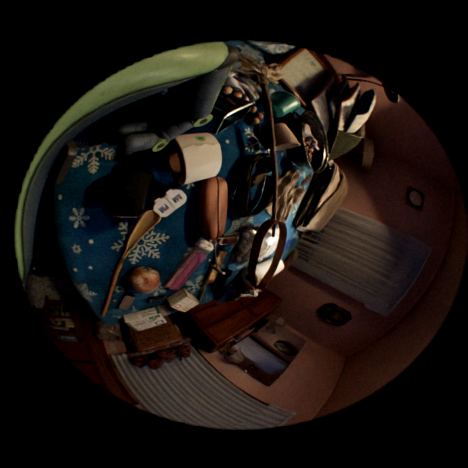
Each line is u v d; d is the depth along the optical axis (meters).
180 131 0.059
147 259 0.299
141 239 0.267
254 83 0.154
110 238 0.206
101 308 0.209
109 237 0.203
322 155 0.561
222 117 0.166
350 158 1.070
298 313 1.574
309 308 1.473
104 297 0.218
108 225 0.193
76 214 0.124
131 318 0.284
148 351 0.526
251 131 0.307
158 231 0.291
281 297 1.798
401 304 0.565
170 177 0.250
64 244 0.110
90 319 0.458
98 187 0.143
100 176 0.137
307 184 0.752
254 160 0.328
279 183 0.524
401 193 0.679
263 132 0.334
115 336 0.537
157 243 0.304
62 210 0.090
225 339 0.883
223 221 0.360
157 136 0.053
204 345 0.987
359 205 1.105
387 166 0.732
